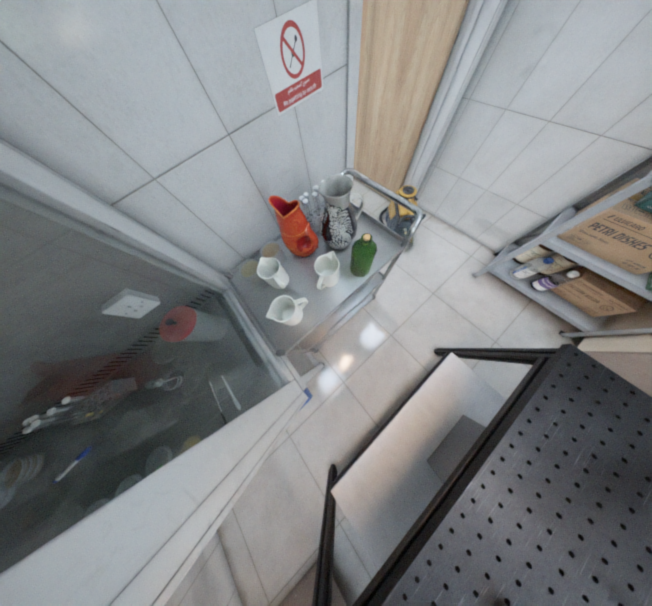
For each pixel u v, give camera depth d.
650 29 0.592
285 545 0.976
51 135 0.287
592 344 1.018
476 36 0.807
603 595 0.347
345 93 0.558
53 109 0.274
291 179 0.647
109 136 0.325
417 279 1.465
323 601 0.495
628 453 0.415
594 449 0.425
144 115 0.334
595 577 0.359
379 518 0.806
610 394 0.458
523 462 0.432
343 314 0.910
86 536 0.103
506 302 1.304
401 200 0.576
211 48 0.331
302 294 0.625
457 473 0.480
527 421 0.467
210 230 0.578
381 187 0.609
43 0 0.222
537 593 0.358
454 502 0.424
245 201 0.589
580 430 0.440
